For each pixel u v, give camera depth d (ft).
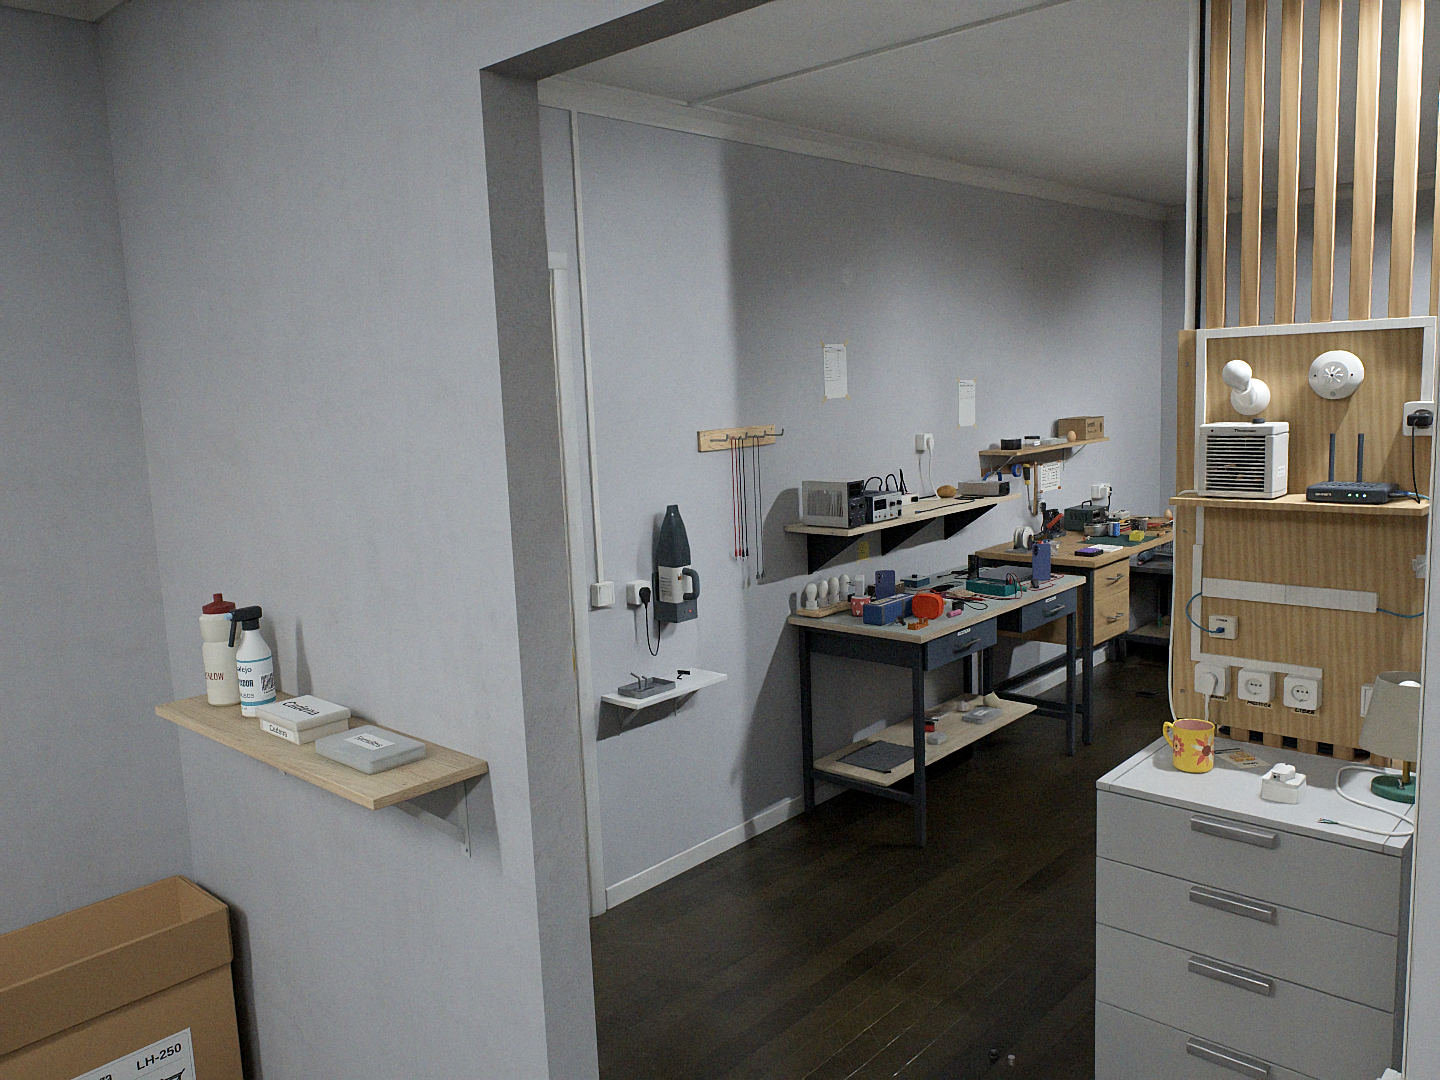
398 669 6.204
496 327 5.193
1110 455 20.761
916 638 12.705
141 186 7.699
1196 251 8.581
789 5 8.847
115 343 8.071
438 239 5.413
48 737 7.913
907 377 15.631
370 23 5.565
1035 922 11.340
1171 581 22.691
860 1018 9.789
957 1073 8.968
